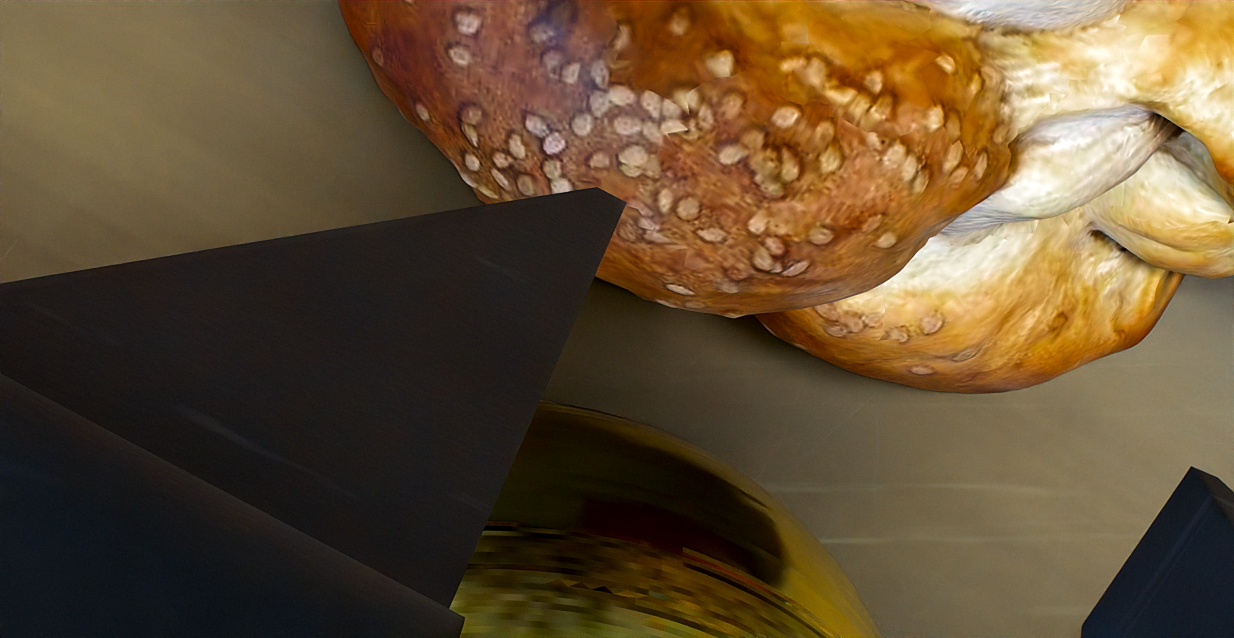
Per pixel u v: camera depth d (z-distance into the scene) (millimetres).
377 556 79
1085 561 403
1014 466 392
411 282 102
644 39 274
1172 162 311
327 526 79
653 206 280
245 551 59
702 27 275
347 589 60
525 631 320
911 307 319
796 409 385
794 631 335
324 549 62
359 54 349
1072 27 290
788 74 276
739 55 274
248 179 360
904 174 279
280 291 95
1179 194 312
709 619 328
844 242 283
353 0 292
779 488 393
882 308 319
